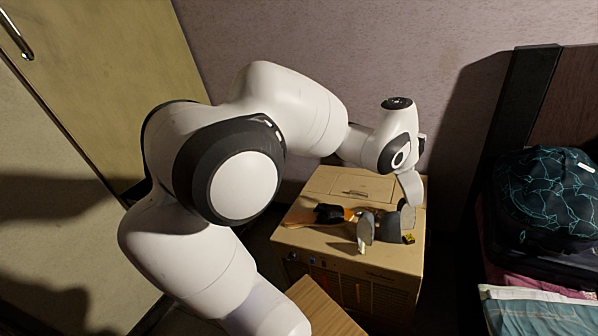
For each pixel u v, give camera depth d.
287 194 1.715
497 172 0.831
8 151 0.752
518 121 0.859
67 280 0.923
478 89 0.923
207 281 0.288
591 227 0.590
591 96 0.762
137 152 1.099
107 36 0.947
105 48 0.946
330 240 0.857
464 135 1.040
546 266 0.675
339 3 0.925
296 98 0.285
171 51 1.189
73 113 0.882
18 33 0.714
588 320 0.560
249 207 0.222
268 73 0.269
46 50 0.801
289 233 0.911
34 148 0.802
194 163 0.191
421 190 0.617
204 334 1.200
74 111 0.883
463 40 0.853
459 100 0.968
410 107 0.512
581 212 0.610
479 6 0.787
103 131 0.972
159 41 1.130
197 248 0.268
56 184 0.862
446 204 1.277
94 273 1.001
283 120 0.283
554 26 0.752
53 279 0.885
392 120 0.514
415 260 0.748
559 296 0.616
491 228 0.777
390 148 0.504
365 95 1.096
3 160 0.745
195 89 1.338
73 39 0.858
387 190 1.035
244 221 0.235
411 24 0.881
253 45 1.153
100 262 1.016
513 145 0.905
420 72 0.961
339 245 0.834
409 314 0.849
